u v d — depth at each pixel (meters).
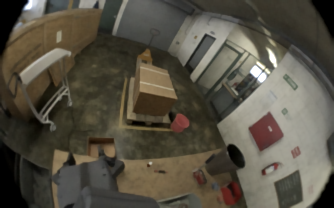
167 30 4.712
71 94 1.390
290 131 1.087
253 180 1.492
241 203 1.318
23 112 0.403
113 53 2.972
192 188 0.616
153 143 1.659
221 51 3.052
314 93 0.611
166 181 0.590
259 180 1.363
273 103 1.539
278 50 1.875
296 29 0.526
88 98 1.560
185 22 4.521
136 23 4.054
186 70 4.855
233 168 0.587
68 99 1.302
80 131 1.152
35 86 0.674
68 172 0.087
